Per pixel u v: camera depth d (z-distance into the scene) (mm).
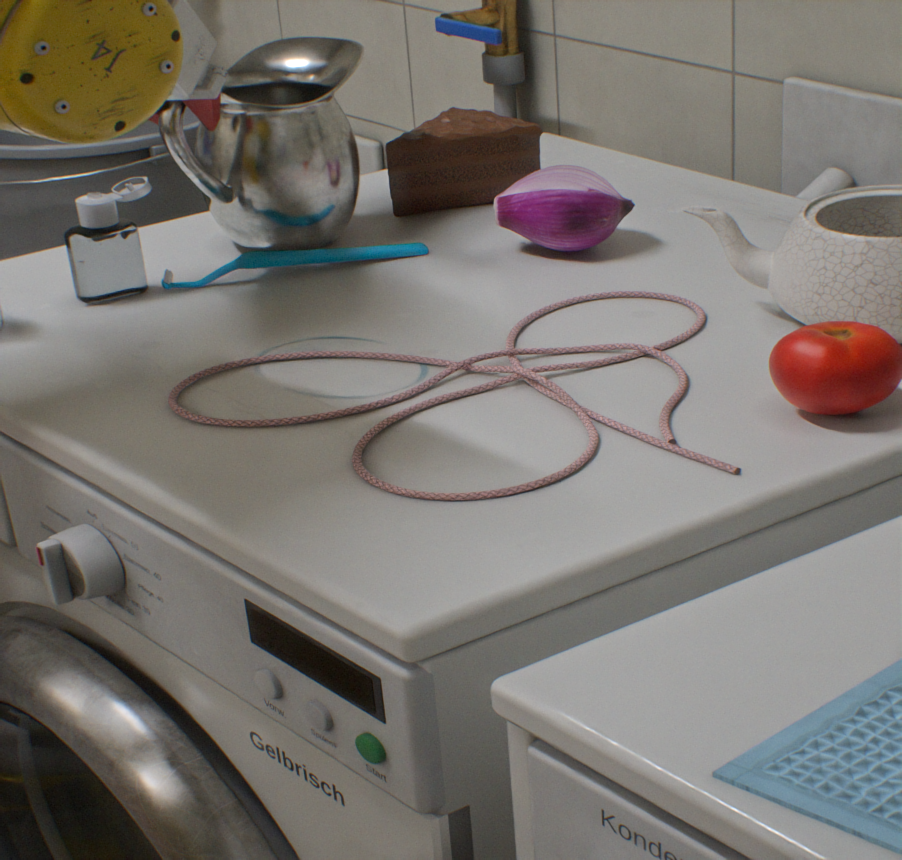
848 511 1013
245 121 1272
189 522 987
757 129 1558
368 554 935
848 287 1110
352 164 1310
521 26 1722
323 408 1095
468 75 1807
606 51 1653
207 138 1291
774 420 1053
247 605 972
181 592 1028
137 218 1942
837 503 1006
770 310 1200
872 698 796
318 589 913
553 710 805
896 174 1452
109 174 1901
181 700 1104
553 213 1271
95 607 1143
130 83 916
